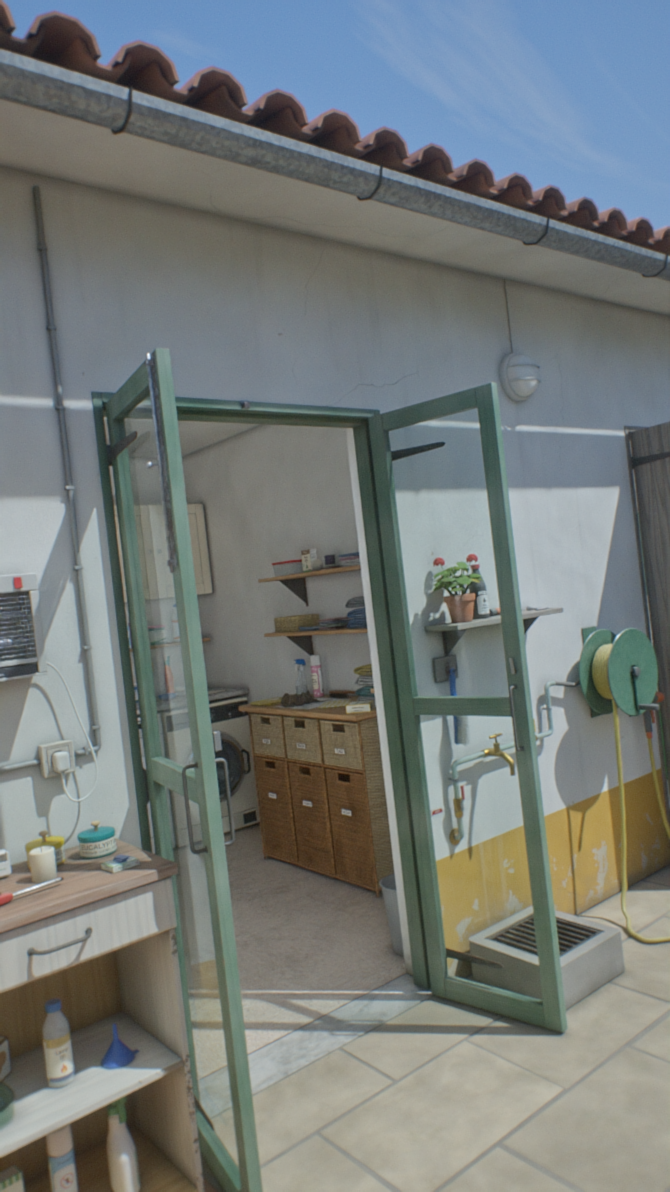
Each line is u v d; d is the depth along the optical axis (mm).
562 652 3596
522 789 2671
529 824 2664
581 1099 2323
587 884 3597
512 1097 2364
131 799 2339
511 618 2650
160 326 2493
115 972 2271
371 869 4005
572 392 3767
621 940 3007
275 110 2460
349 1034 2792
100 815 2280
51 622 2232
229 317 2648
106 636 2325
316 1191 2081
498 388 3447
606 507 3873
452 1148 2181
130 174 2343
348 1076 2553
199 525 5707
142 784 2358
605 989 2900
